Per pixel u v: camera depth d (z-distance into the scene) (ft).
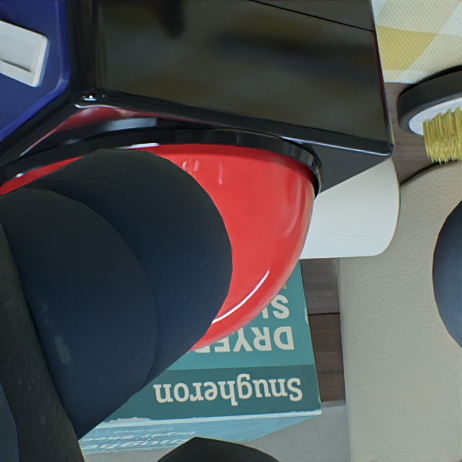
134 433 1.840
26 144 0.891
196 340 0.275
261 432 2.018
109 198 0.254
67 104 0.840
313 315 2.656
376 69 1.008
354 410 1.919
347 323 1.956
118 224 0.251
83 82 0.831
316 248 1.565
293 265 0.992
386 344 1.841
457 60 1.422
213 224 0.273
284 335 1.910
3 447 0.191
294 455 2.866
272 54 0.940
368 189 1.551
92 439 1.844
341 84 0.977
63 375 0.226
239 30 0.926
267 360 1.884
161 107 0.859
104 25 0.848
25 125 0.885
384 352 1.845
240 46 0.922
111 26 0.852
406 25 1.301
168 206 0.263
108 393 0.239
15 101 0.891
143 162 0.272
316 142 0.948
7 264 0.217
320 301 2.557
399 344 1.807
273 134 0.923
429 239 1.749
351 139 0.965
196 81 0.884
